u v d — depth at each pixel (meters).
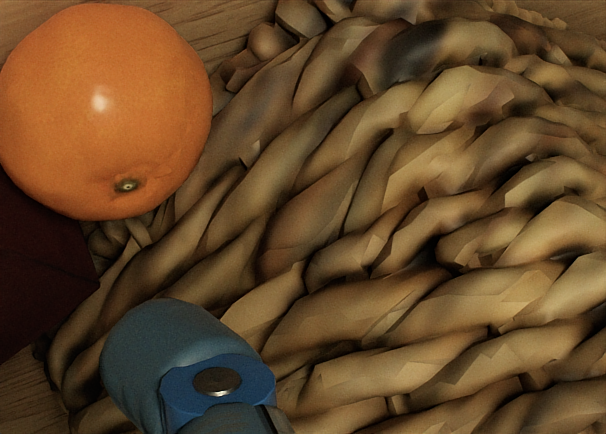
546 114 0.292
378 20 0.294
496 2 0.343
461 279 0.256
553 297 0.253
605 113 0.345
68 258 0.300
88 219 0.285
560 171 0.266
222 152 0.315
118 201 0.279
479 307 0.254
